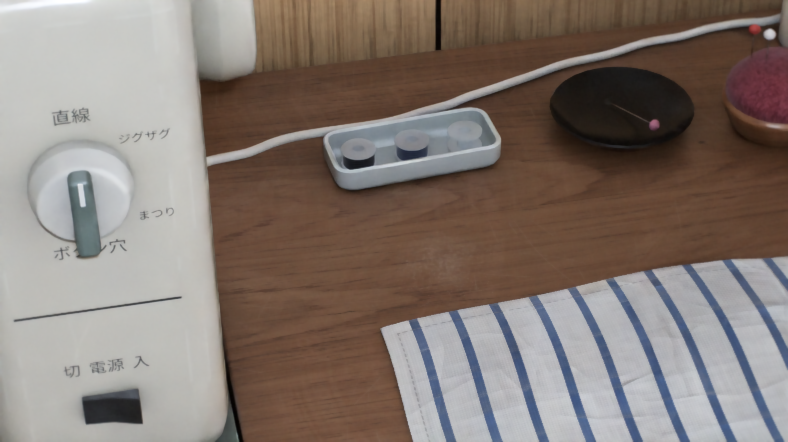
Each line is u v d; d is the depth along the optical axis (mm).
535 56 1264
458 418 989
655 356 1026
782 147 1179
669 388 1006
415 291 1073
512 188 1149
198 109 849
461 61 1261
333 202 1140
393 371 1020
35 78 808
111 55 809
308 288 1076
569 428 983
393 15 1274
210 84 1243
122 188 829
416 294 1071
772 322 1046
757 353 1027
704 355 1026
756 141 1180
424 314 1057
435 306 1062
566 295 1066
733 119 1180
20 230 853
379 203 1139
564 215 1127
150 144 840
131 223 864
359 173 1138
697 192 1143
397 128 1180
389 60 1263
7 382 908
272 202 1141
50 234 858
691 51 1267
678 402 997
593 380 1011
